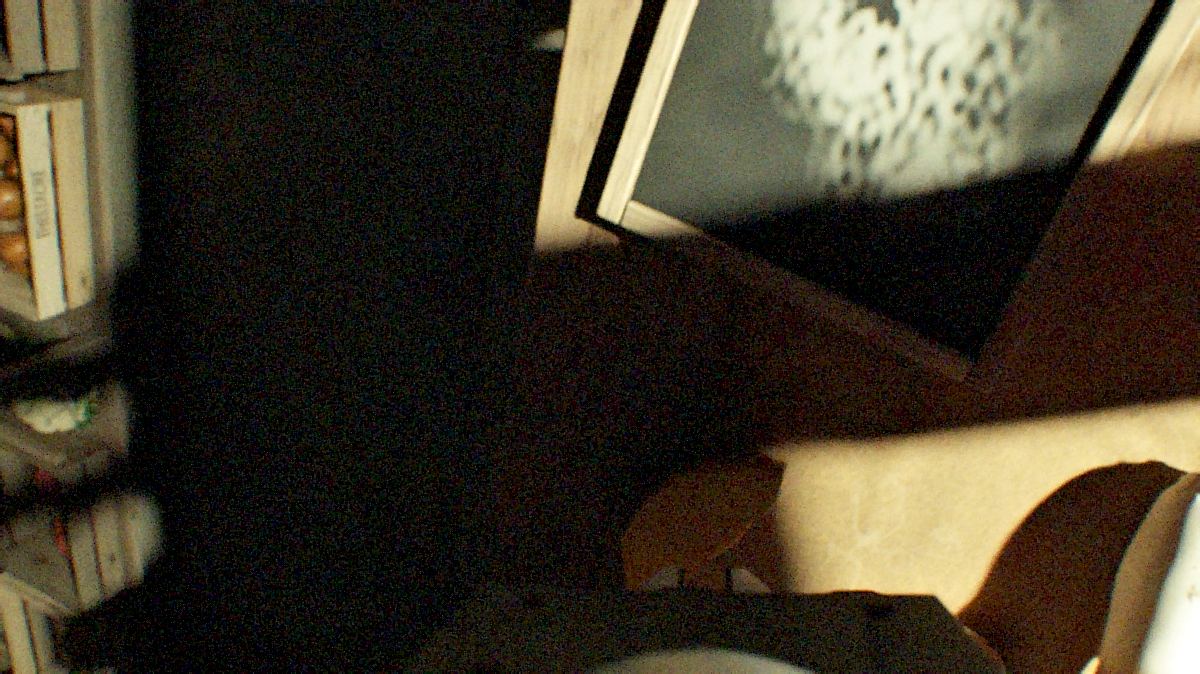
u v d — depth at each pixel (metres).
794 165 0.278
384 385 1.447
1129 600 0.261
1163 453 0.268
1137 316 0.257
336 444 1.539
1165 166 0.240
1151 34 0.226
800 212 0.283
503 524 0.383
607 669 0.114
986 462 0.292
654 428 0.337
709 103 0.281
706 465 0.320
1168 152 0.238
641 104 0.285
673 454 0.338
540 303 0.336
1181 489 0.252
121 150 1.492
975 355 0.277
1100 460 0.277
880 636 0.164
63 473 1.482
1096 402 0.271
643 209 0.299
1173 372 0.259
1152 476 0.272
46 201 1.287
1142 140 0.240
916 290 0.277
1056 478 0.285
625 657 0.156
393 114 1.258
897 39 0.252
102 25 1.254
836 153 0.272
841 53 0.260
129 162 1.494
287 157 1.357
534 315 0.339
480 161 1.233
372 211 1.332
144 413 1.725
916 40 0.250
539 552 0.381
